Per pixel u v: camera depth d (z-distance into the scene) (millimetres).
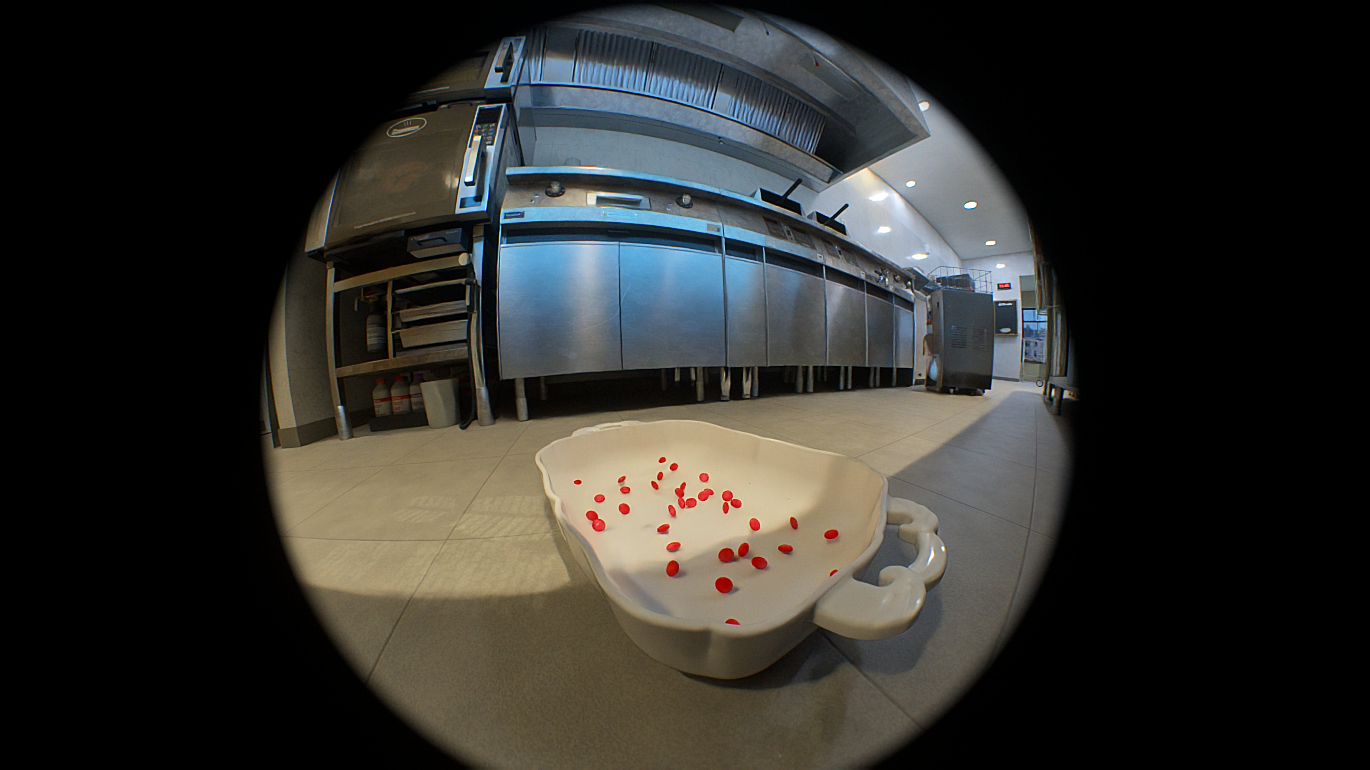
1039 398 951
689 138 1431
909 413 734
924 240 2907
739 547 208
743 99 1135
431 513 259
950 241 3266
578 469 346
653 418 820
